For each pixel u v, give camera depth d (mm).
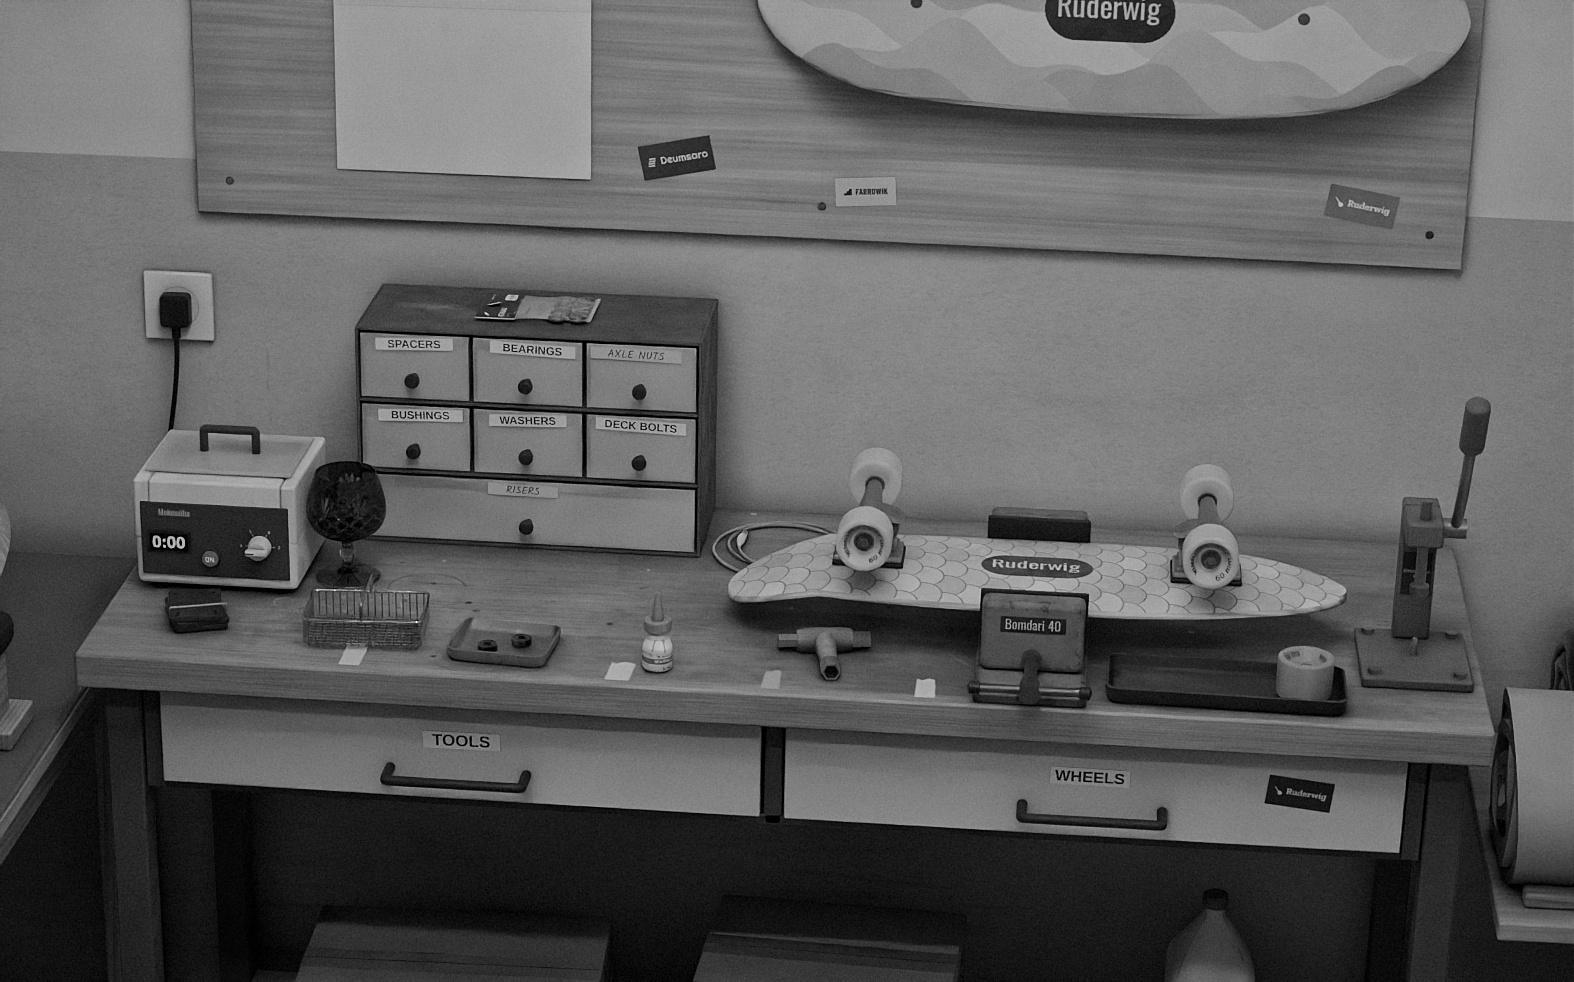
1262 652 3847
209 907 4493
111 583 4225
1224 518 3895
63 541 4329
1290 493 4157
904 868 4380
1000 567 3858
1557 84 3954
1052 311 4105
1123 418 4144
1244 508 4169
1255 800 3746
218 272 4184
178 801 4443
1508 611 4184
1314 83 3900
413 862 4442
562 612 3914
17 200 4175
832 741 3768
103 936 4523
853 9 3924
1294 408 4119
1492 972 4356
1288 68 3895
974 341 4127
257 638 3830
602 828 4400
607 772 3806
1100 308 4098
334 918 4270
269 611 3900
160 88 4110
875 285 4114
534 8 4017
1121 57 3909
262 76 4079
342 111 4082
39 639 4064
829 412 4175
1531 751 3772
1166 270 4074
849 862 4384
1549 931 3778
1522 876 3810
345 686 3765
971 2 3901
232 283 4188
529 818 4404
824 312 4132
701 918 4432
